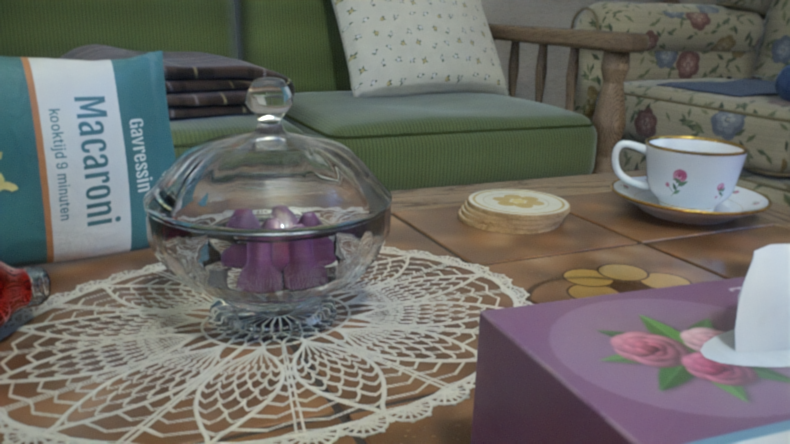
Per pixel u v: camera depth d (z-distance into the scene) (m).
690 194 0.640
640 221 0.650
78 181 0.477
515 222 0.600
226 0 1.705
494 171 1.414
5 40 1.504
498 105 1.570
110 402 0.331
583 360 0.237
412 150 1.331
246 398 0.337
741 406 0.212
